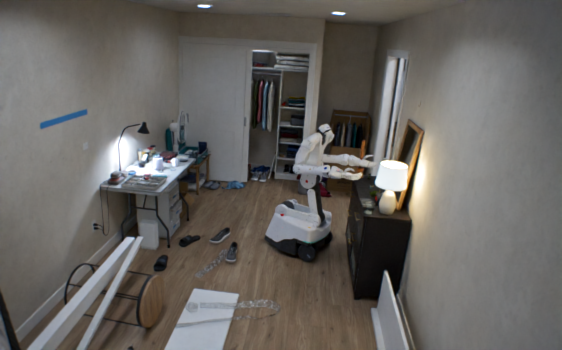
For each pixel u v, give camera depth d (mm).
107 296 2669
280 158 6140
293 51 5259
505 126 1731
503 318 1584
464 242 2071
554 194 1331
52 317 2886
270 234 4123
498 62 1842
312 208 3944
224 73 5457
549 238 1335
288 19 5125
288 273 3713
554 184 1336
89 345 2654
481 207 1908
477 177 1986
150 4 4179
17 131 2475
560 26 1362
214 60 5413
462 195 2162
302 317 3114
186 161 4408
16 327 2594
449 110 2487
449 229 2309
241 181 5953
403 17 3854
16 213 2530
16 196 2518
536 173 1455
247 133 5747
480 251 1869
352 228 3766
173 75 5301
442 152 2558
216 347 2712
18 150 2501
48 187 2852
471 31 2204
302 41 5198
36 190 2718
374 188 3721
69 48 2941
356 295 3357
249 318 3065
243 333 2897
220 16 5201
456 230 2199
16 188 2512
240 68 5412
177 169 4142
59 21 2782
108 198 3806
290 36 5193
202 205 5094
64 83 2928
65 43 2884
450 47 2547
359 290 3333
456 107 2366
